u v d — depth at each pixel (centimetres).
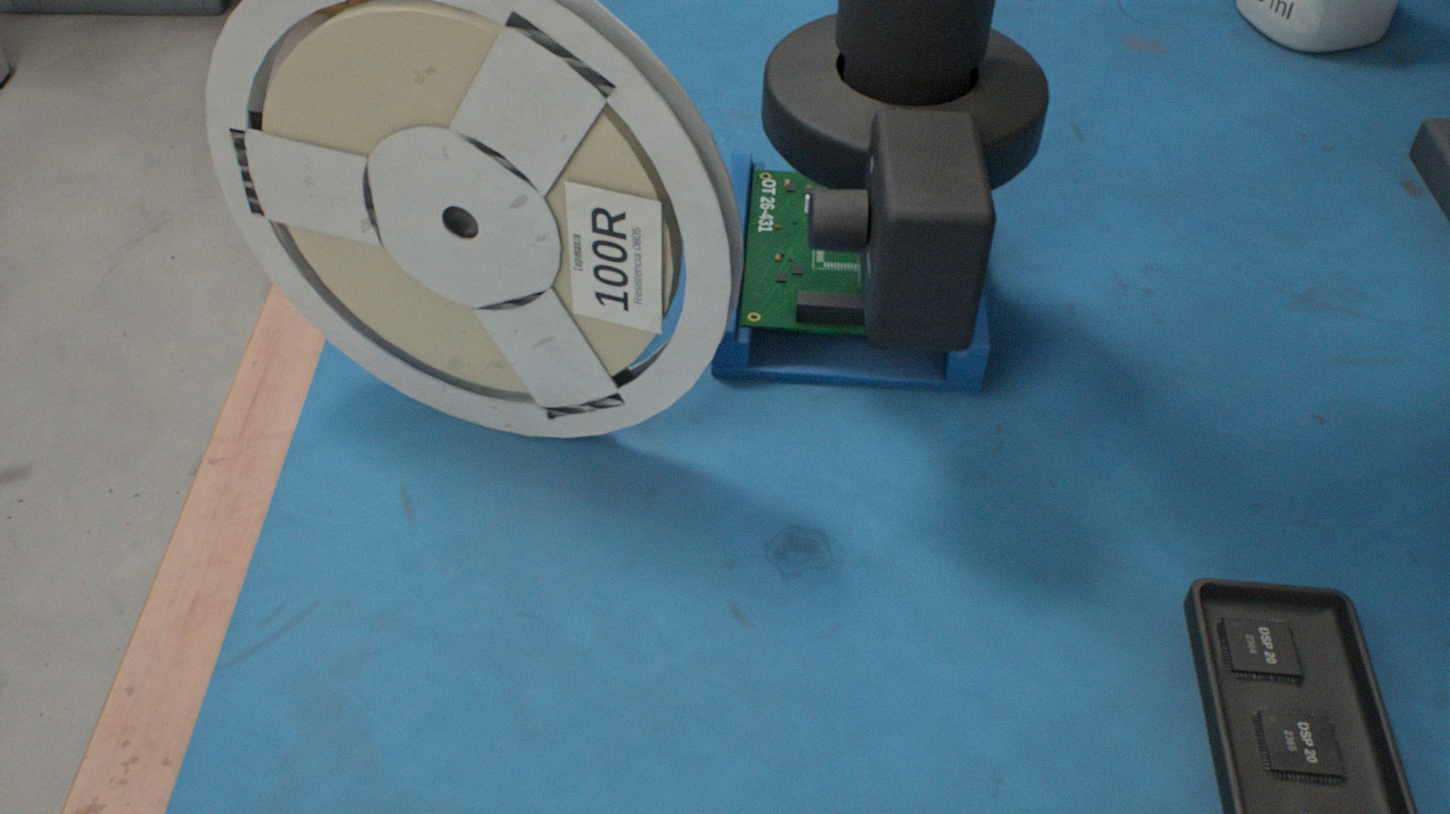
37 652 136.8
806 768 39.6
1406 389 51.6
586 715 40.8
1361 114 65.4
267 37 40.7
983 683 41.8
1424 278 56.4
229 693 41.1
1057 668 42.3
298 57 41.1
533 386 47.0
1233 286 55.9
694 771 39.5
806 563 45.1
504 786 39.1
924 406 50.5
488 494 47.0
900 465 48.3
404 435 49.0
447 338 47.1
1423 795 39.3
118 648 137.1
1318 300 55.3
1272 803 38.7
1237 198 60.3
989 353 52.7
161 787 39.1
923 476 48.0
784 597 44.1
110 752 39.8
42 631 138.6
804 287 52.2
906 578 44.7
